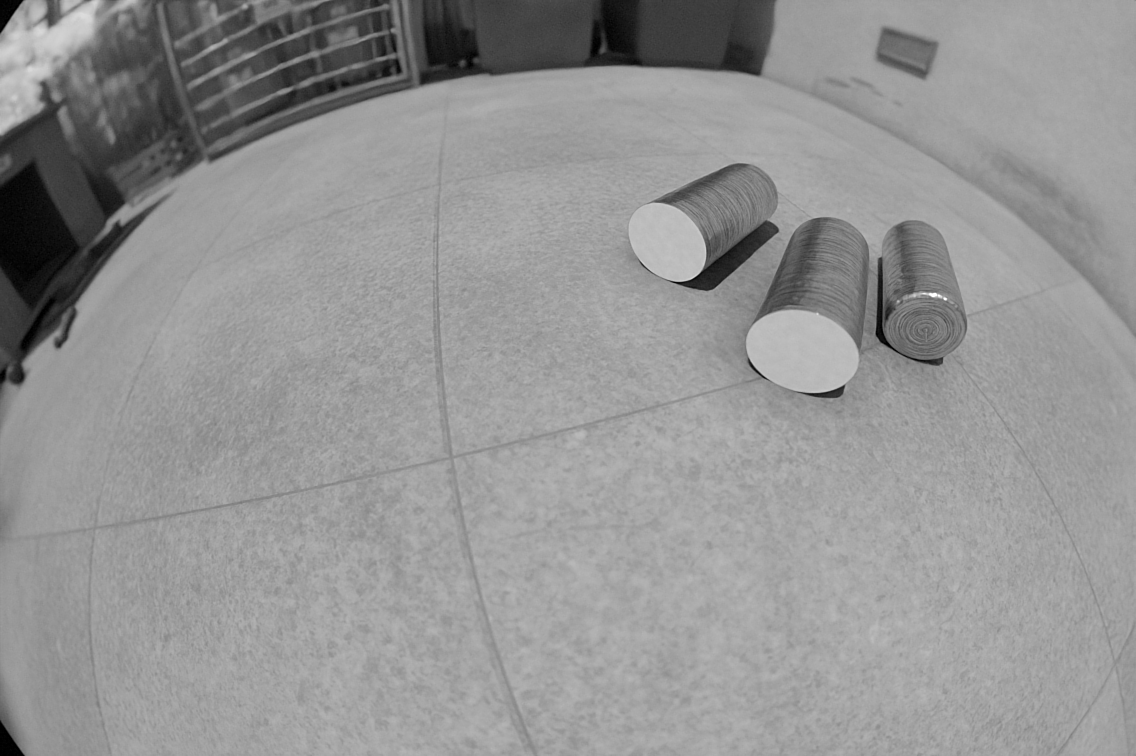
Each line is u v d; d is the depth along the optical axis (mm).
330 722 108
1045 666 111
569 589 171
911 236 286
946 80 605
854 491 205
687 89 866
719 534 191
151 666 82
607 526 193
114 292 334
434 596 163
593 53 1323
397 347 261
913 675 133
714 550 186
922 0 499
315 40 752
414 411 229
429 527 185
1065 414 243
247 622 131
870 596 166
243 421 213
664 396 244
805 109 864
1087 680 87
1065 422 237
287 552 163
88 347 250
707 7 954
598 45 1274
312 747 95
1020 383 265
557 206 388
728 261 336
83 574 92
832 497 203
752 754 117
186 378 232
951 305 221
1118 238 360
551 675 144
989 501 195
